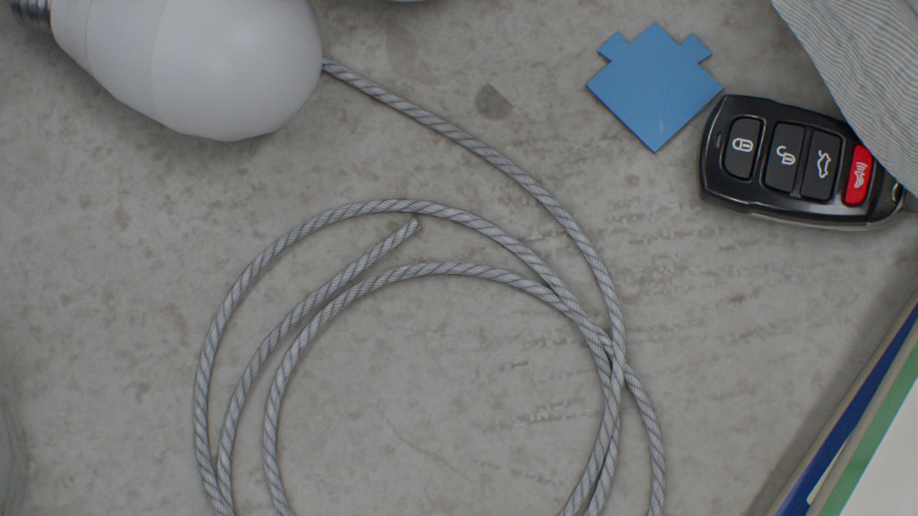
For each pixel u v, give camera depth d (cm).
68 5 47.6
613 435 48.1
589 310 49.4
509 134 50.6
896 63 45.8
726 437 48.5
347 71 50.6
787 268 49.6
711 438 48.5
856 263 49.6
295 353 48.7
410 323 49.3
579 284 49.5
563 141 50.5
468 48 51.2
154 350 49.2
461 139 50.1
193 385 49.0
